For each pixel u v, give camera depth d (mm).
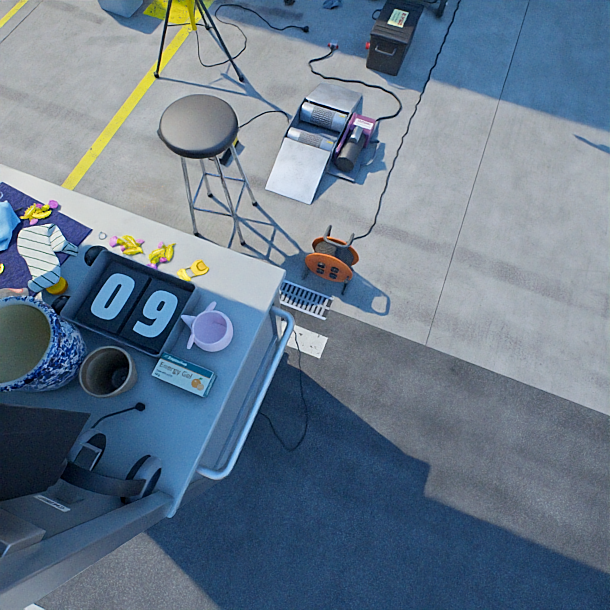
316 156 2222
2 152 2329
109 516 562
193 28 2397
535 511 1694
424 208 2236
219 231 2162
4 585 326
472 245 2156
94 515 604
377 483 1724
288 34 2728
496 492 1718
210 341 906
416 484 1725
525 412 1842
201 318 888
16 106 2457
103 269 959
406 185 2291
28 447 455
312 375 1888
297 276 2072
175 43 2676
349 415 1824
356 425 1809
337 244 1709
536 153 2390
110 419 849
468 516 1683
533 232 2191
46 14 2761
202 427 846
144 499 706
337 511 1682
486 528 1668
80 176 2275
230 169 2311
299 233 2165
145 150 2351
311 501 1694
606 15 2852
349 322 1986
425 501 1701
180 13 2784
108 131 2396
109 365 857
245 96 2517
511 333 1979
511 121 2478
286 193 2244
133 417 851
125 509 617
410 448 1777
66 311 887
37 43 2657
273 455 1757
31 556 383
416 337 1964
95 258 973
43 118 2426
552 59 2682
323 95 2415
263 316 939
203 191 2253
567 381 1897
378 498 1702
